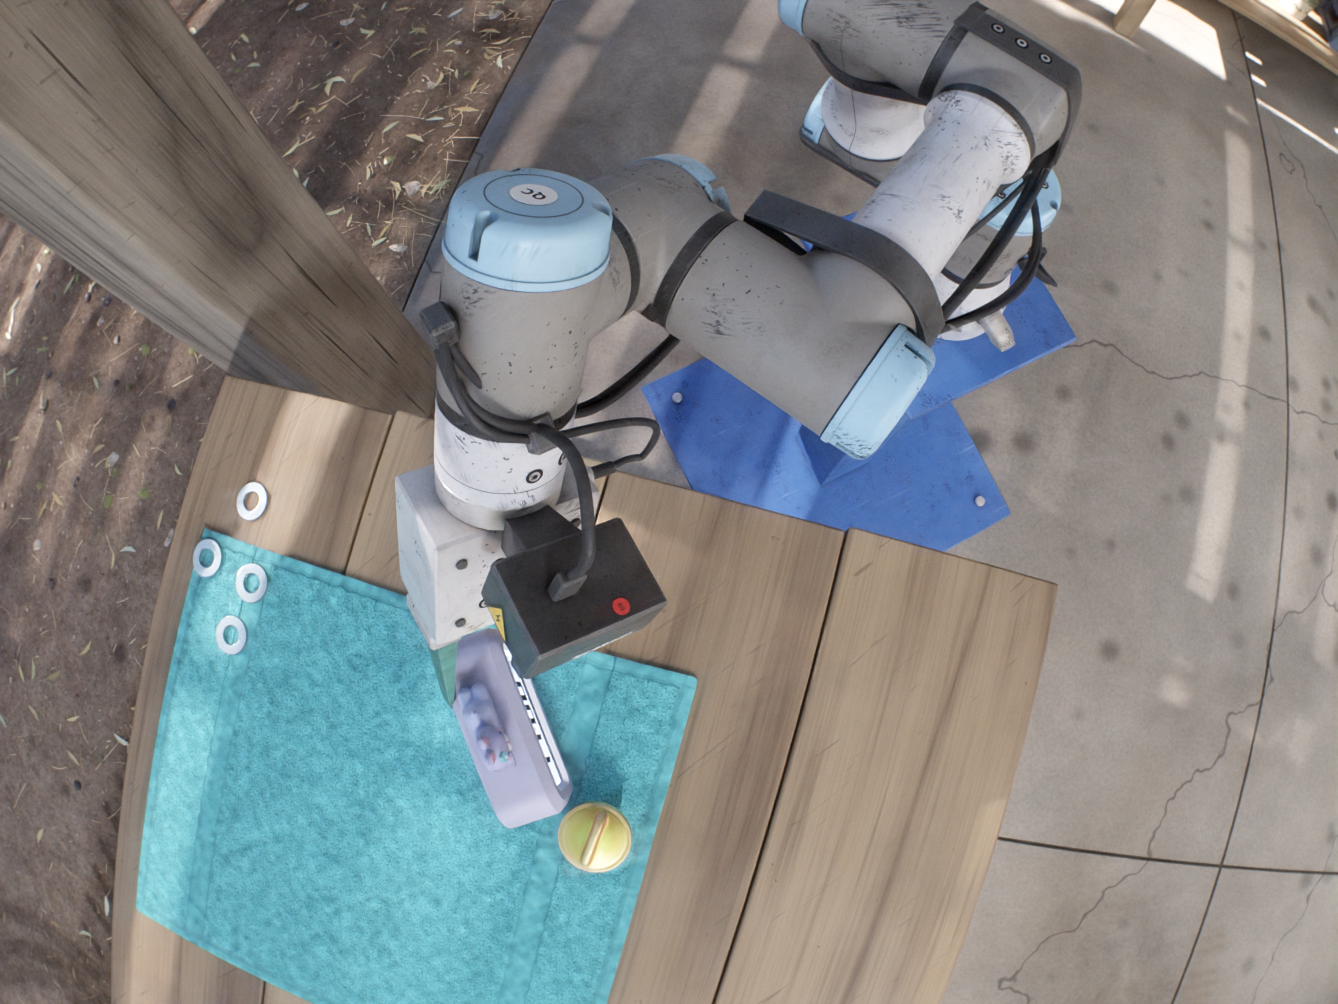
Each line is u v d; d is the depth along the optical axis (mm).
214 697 581
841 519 1406
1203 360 1474
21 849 1298
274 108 1584
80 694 1363
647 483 612
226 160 593
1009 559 1407
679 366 1464
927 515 1407
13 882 1282
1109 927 1289
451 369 281
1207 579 1399
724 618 596
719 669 590
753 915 560
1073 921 1294
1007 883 1311
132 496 1432
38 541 1414
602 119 1555
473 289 270
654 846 569
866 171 605
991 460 1436
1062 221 1522
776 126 1552
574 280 273
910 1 343
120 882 555
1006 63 339
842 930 557
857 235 326
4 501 1430
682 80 1573
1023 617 595
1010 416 1450
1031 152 354
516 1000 544
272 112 1582
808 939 556
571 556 343
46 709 1355
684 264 328
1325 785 1320
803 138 615
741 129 1550
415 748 576
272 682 583
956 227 343
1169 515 1420
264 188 670
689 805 574
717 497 611
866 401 320
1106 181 1543
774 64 1582
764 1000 548
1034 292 754
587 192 280
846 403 323
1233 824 1319
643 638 594
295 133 1569
